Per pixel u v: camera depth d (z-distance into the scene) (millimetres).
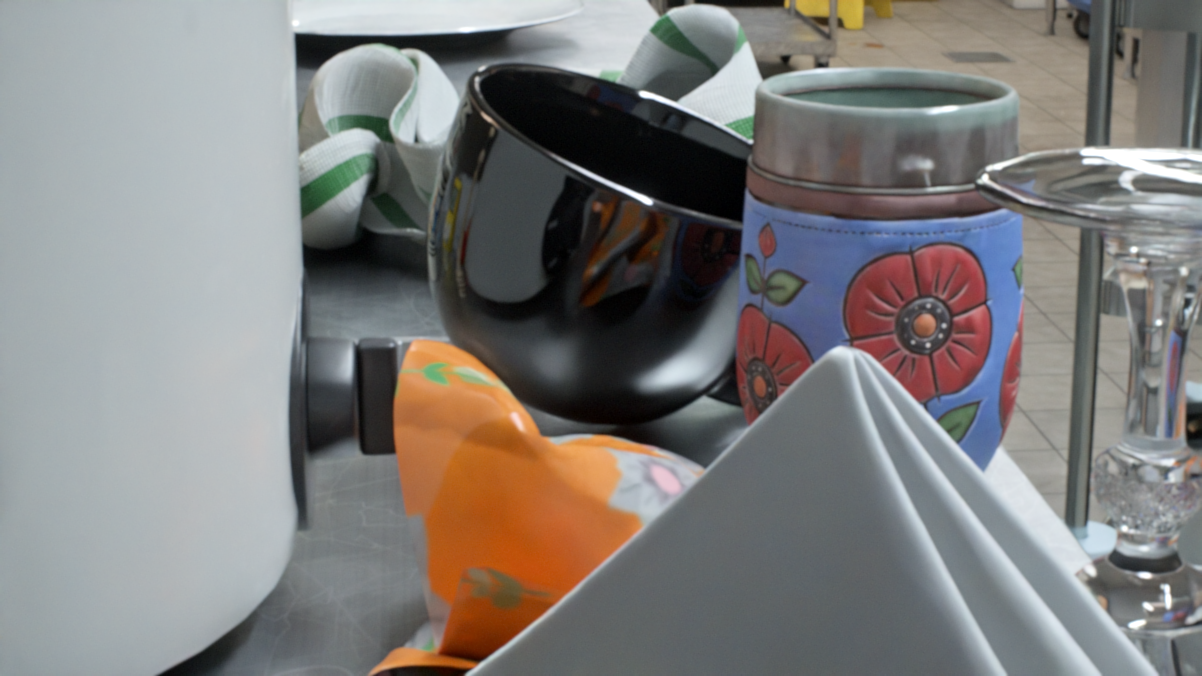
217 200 532
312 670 575
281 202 574
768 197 639
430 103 1005
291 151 588
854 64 7280
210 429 539
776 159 635
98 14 486
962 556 387
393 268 979
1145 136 4326
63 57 481
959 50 7576
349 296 933
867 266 624
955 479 392
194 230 523
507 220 708
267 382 567
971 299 630
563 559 564
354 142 956
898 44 7701
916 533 389
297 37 1546
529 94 785
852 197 620
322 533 669
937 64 7285
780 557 409
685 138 805
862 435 393
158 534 526
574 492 561
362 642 592
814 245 628
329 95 978
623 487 565
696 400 755
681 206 809
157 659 536
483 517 566
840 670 406
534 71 784
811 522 403
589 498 562
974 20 8281
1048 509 688
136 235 506
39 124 479
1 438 488
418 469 571
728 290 715
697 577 423
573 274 703
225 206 535
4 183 476
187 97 514
